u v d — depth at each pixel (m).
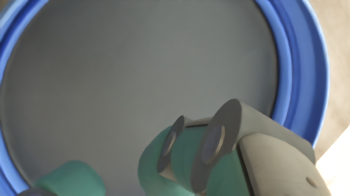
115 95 0.170
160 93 0.177
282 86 0.195
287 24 0.172
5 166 0.164
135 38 0.160
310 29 0.161
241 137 0.057
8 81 0.153
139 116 0.179
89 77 0.162
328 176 1.715
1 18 0.108
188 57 0.172
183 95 0.181
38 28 0.145
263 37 0.182
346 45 0.206
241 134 0.057
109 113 0.174
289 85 0.191
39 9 0.136
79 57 0.157
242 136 0.057
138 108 0.177
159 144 0.104
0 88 0.151
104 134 0.179
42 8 0.142
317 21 0.148
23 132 0.167
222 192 0.051
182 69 0.174
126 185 0.202
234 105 0.064
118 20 0.154
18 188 0.172
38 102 0.161
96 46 0.156
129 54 0.163
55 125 0.170
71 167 0.119
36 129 0.168
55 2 0.143
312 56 0.173
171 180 0.099
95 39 0.155
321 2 0.185
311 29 0.159
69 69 0.158
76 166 0.120
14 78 0.153
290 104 0.201
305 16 0.156
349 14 0.195
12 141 0.168
